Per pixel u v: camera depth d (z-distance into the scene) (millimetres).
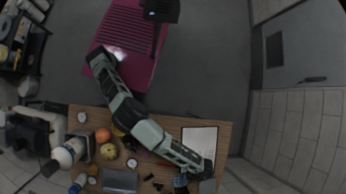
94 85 1541
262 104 1602
